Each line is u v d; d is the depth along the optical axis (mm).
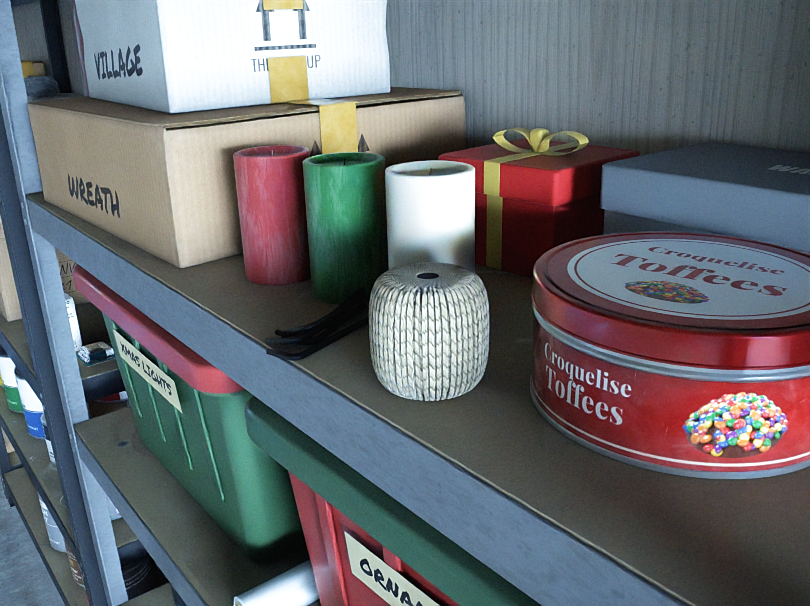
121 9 816
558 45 827
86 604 1938
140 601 1397
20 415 2108
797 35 625
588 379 386
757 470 364
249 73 797
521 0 852
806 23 616
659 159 600
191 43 752
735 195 501
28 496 2410
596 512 345
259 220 645
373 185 590
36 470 1835
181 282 683
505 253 678
